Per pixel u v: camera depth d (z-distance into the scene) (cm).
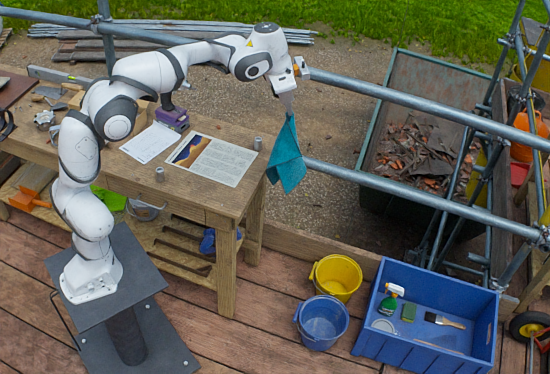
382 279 224.6
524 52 327.5
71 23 193.0
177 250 219.1
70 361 197.8
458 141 614.6
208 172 173.0
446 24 1023.2
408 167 574.1
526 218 276.3
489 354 182.5
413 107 161.6
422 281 214.9
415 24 994.6
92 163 119.9
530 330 204.3
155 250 218.3
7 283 223.2
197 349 207.8
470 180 468.3
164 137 185.6
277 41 123.9
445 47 955.3
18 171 249.4
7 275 226.5
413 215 564.8
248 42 124.0
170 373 197.3
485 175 311.0
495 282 212.3
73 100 188.6
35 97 196.7
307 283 236.1
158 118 186.9
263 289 232.5
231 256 183.6
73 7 999.3
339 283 236.1
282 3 1045.2
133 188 173.8
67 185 121.2
